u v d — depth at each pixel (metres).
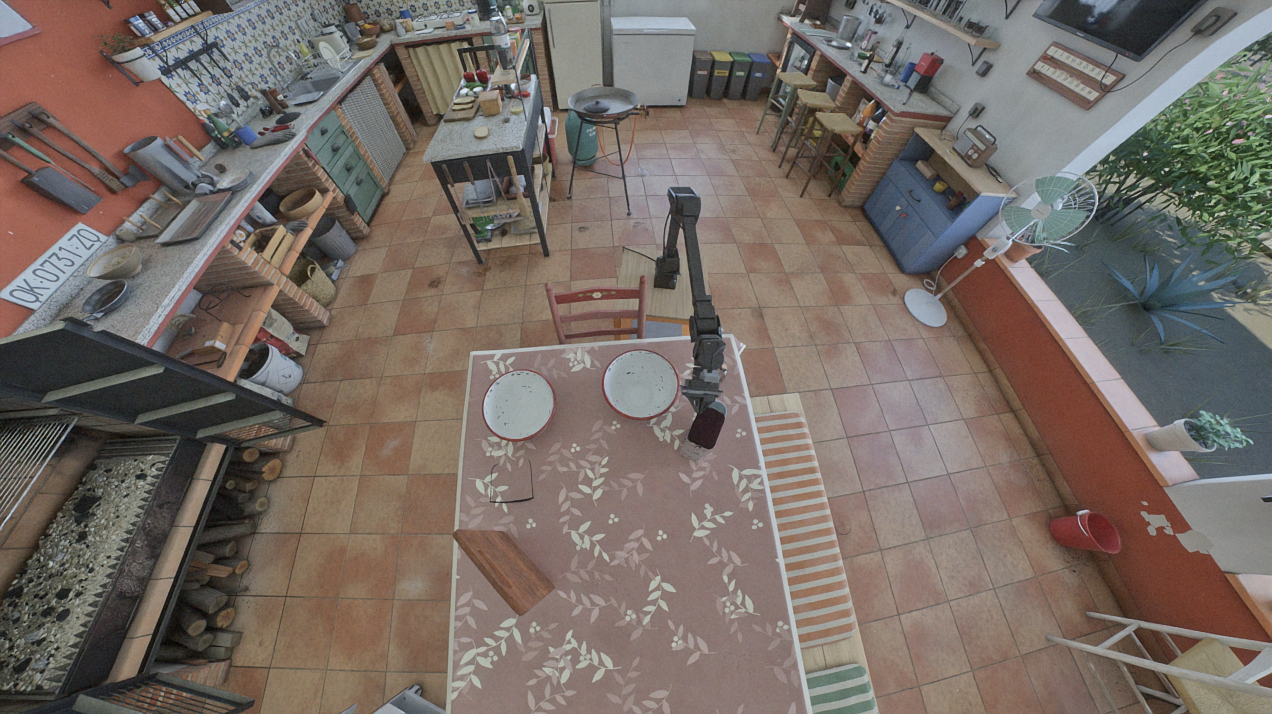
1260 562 0.965
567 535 0.946
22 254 1.035
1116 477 1.390
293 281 2.182
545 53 3.132
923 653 1.320
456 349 2.094
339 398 1.924
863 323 2.222
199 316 1.635
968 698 1.224
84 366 0.780
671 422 1.110
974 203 1.811
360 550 1.528
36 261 1.070
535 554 0.918
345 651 1.313
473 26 2.799
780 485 1.253
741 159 3.154
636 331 1.464
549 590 0.810
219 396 1.072
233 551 1.446
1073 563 1.468
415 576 1.487
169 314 1.175
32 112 1.038
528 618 0.837
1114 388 1.444
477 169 1.758
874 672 1.296
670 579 0.891
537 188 2.161
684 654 0.799
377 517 1.609
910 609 1.412
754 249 2.525
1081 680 1.225
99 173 1.222
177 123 1.559
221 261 1.532
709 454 1.061
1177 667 0.923
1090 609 1.361
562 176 2.956
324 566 1.481
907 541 1.563
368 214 2.625
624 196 2.806
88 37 1.187
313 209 2.060
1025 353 1.815
